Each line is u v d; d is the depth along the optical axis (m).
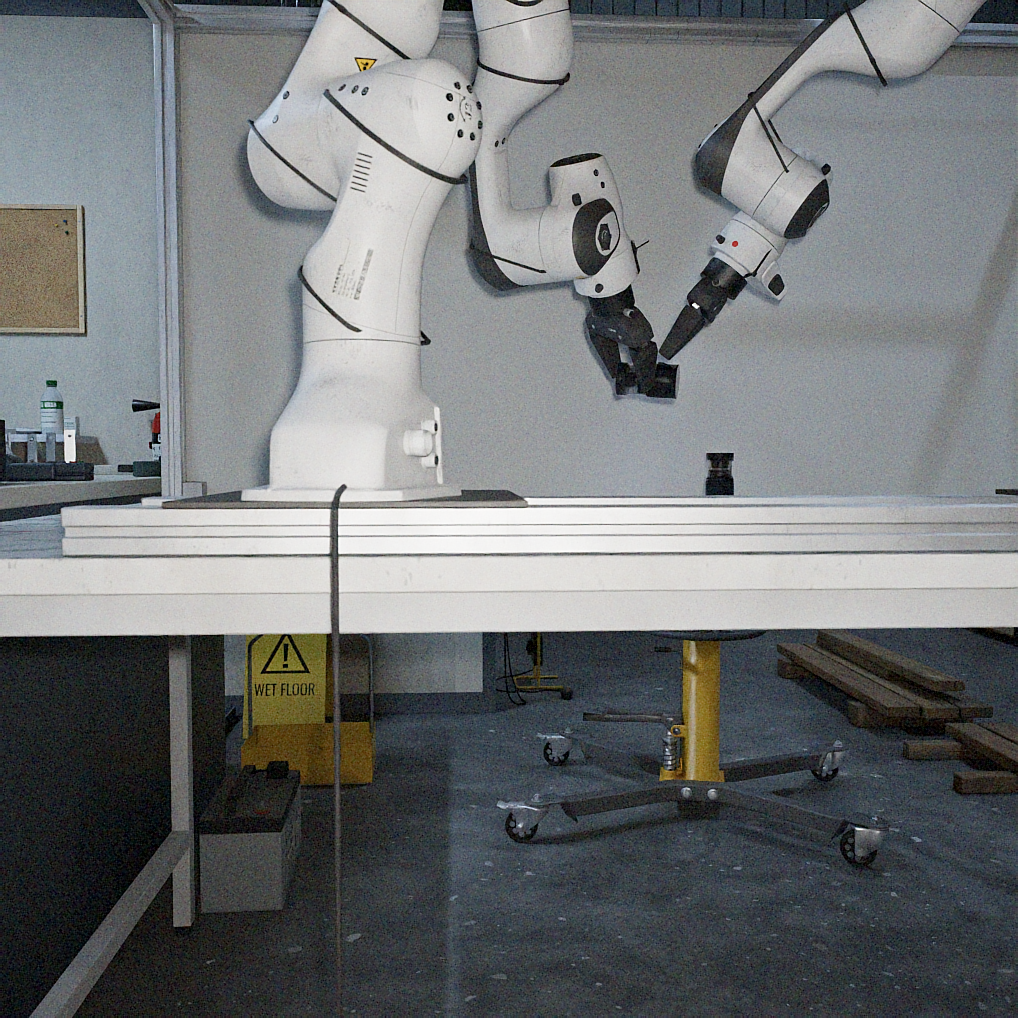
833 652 4.348
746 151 1.280
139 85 3.581
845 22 1.199
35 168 3.575
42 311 3.589
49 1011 1.334
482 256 1.269
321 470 0.812
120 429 3.637
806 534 0.844
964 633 5.473
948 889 2.213
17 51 3.552
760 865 2.344
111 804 1.936
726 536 0.840
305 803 2.768
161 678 2.269
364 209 0.868
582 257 1.219
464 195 1.998
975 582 0.841
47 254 3.581
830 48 1.212
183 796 1.982
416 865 2.345
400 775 3.013
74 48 3.563
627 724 3.593
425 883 2.245
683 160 2.018
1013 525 0.860
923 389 2.068
